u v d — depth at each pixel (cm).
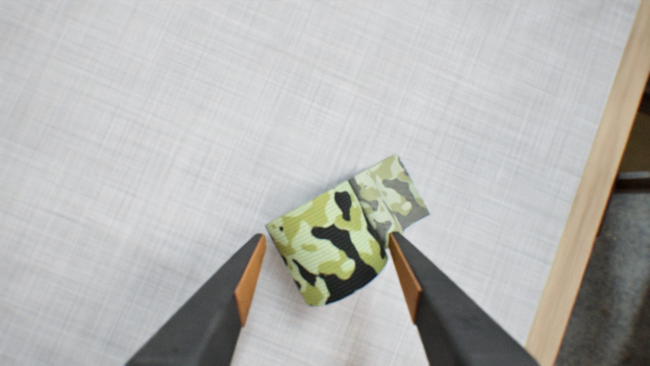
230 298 9.8
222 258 17.8
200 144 18.1
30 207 17.5
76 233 17.5
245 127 18.3
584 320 103.6
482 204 18.6
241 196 18.0
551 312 18.6
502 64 19.3
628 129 19.5
